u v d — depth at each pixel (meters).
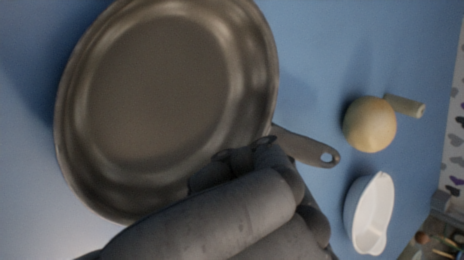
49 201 0.270
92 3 0.243
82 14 0.241
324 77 0.459
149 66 0.282
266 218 0.112
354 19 0.459
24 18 0.221
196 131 0.339
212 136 0.354
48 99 0.245
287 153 0.380
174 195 0.325
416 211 0.948
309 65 0.429
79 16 0.241
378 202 0.691
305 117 0.461
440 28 0.649
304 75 0.429
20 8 0.218
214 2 0.285
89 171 0.265
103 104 0.268
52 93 0.246
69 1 0.234
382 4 0.492
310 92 0.449
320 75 0.451
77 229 0.294
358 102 0.492
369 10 0.475
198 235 0.104
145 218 0.109
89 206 0.247
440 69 0.718
